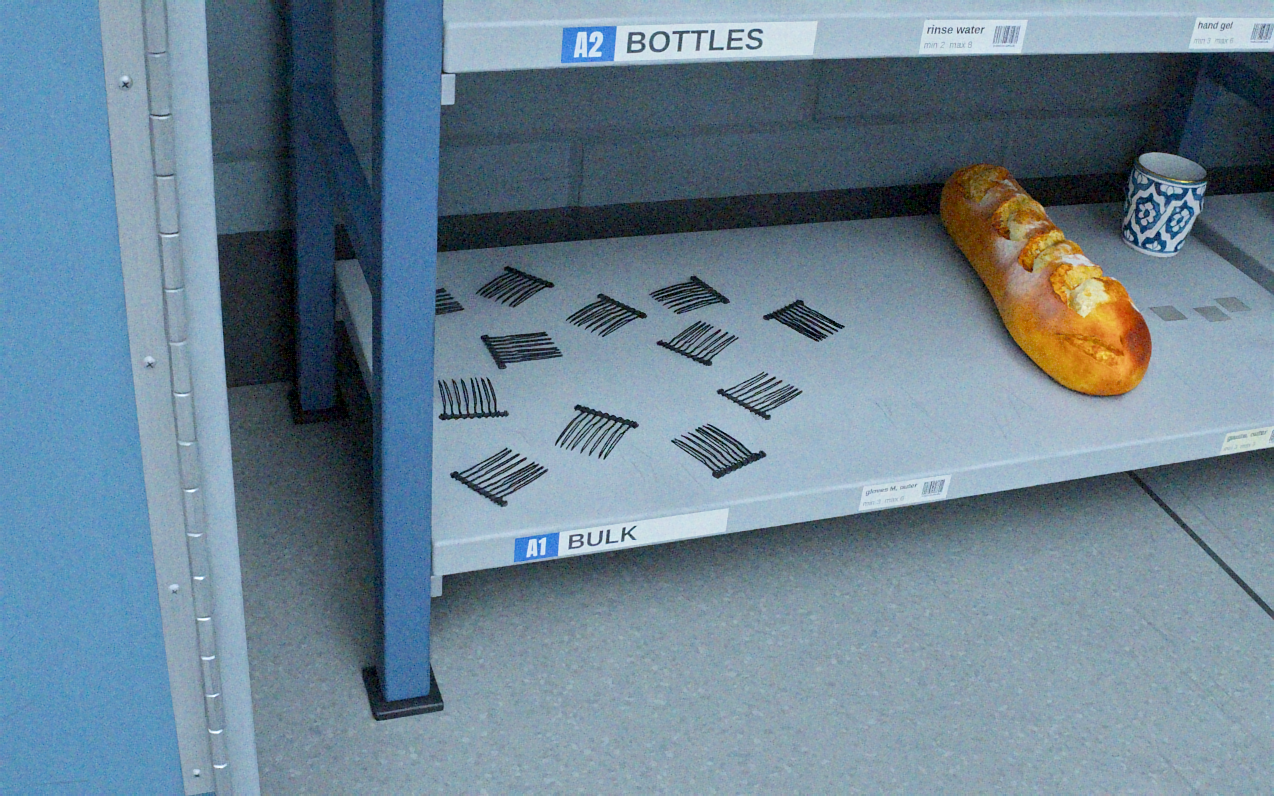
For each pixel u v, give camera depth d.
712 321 1.201
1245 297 1.325
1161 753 1.008
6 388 0.593
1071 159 1.486
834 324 1.211
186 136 0.562
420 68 0.754
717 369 1.137
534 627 1.075
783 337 1.188
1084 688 1.061
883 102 1.374
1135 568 1.191
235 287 1.260
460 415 1.048
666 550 1.165
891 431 1.081
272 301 1.279
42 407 0.603
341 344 1.325
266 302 1.277
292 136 1.145
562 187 1.314
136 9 0.529
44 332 0.585
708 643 1.075
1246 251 1.415
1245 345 1.244
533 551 0.955
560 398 1.083
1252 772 0.996
